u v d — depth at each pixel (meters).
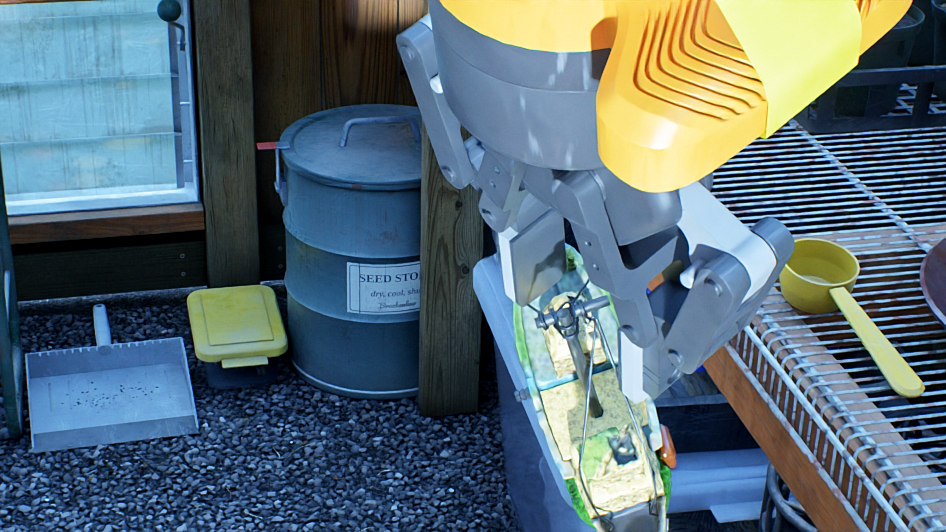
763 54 0.350
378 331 2.536
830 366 1.140
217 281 2.839
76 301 2.895
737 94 0.349
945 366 2.140
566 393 0.566
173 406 2.548
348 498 2.354
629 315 0.480
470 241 2.424
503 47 0.387
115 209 2.768
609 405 0.560
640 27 0.360
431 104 0.499
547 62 0.386
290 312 2.632
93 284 2.837
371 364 2.562
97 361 2.632
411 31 0.486
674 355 0.468
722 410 1.779
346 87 2.831
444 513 2.329
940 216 1.344
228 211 2.786
